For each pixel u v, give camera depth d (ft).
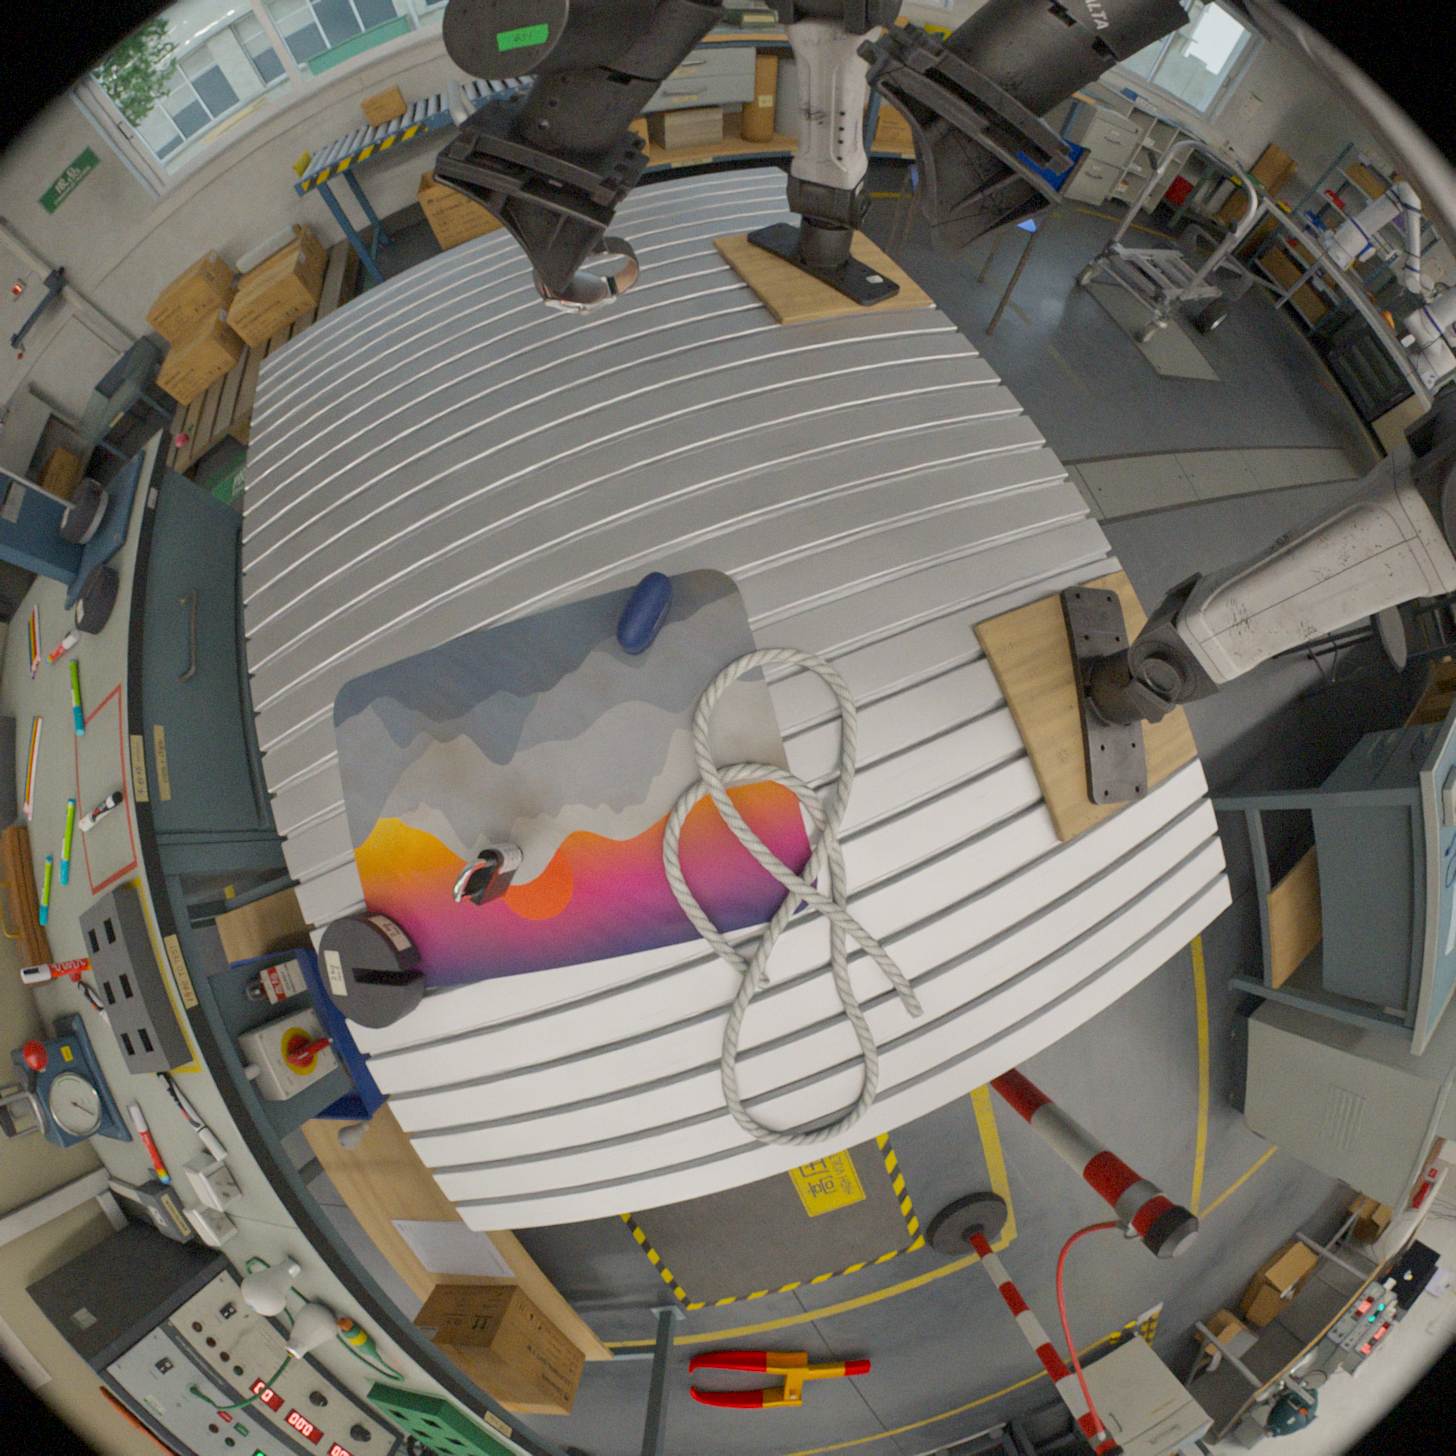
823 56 0.481
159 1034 1.014
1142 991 3.629
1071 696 1.309
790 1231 3.433
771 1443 2.934
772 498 1.402
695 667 1.345
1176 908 1.281
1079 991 1.264
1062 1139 1.328
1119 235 3.364
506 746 1.328
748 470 1.416
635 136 0.503
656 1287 3.368
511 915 1.286
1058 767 1.291
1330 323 4.197
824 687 1.349
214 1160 1.029
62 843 1.137
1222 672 0.776
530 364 1.465
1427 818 1.324
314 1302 0.990
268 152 1.957
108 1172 0.977
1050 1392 2.871
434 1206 2.854
